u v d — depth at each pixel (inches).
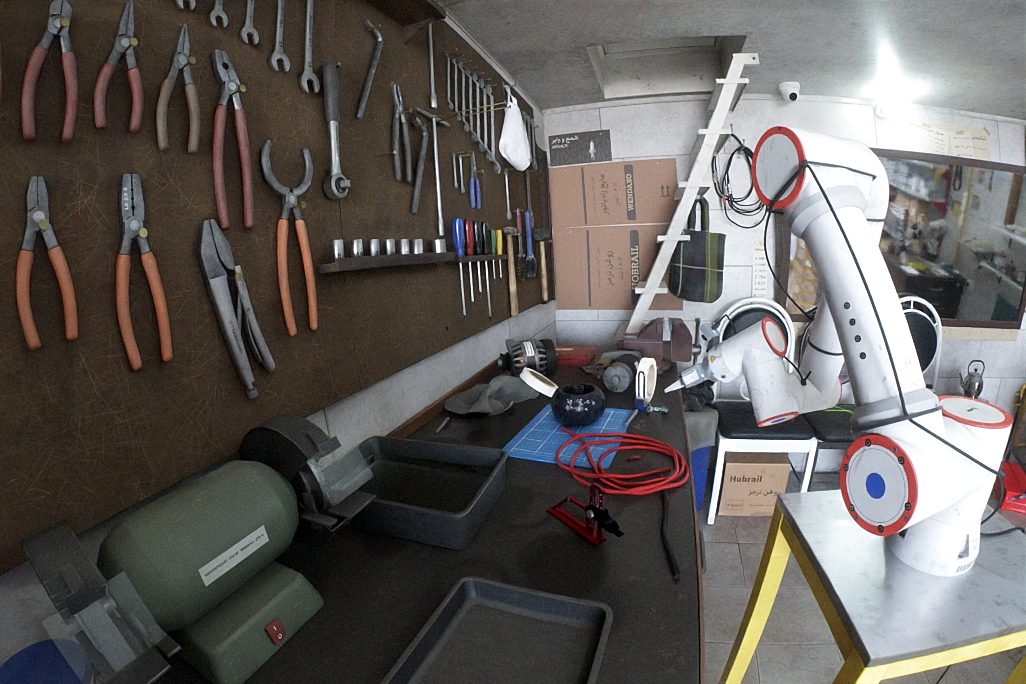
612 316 87.12
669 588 16.63
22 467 9.32
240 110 17.49
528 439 34.00
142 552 10.27
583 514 23.33
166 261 15.49
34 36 7.73
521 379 44.51
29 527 9.20
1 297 8.74
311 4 20.61
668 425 34.40
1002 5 19.69
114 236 12.97
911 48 35.10
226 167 17.98
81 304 11.85
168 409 15.78
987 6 20.93
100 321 12.69
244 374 19.22
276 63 19.25
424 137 35.02
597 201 82.15
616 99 75.12
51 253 10.12
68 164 10.52
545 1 40.58
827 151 16.35
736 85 51.73
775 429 60.67
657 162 75.64
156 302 14.73
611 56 71.38
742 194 71.70
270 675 12.46
